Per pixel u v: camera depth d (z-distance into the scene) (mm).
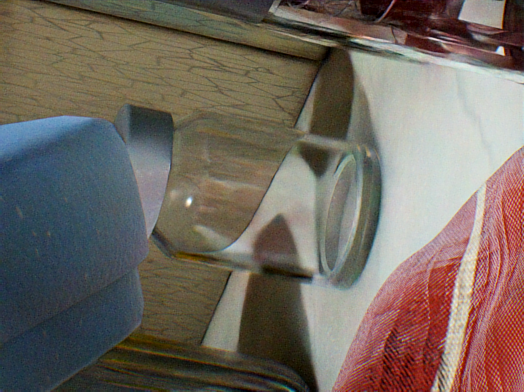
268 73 624
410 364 406
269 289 625
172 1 382
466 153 452
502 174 414
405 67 523
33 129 79
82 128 80
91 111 630
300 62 621
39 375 68
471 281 413
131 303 78
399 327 414
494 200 413
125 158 81
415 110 504
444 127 475
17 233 68
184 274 687
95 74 619
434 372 405
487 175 433
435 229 463
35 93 623
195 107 632
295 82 627
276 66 622
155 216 501
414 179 490
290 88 629
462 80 469
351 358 411
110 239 75
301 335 569
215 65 620
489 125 440
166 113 518
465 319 410
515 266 393
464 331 409
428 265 427
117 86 623
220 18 604
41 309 69
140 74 620
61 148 76
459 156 457
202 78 623
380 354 408
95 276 73
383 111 535
